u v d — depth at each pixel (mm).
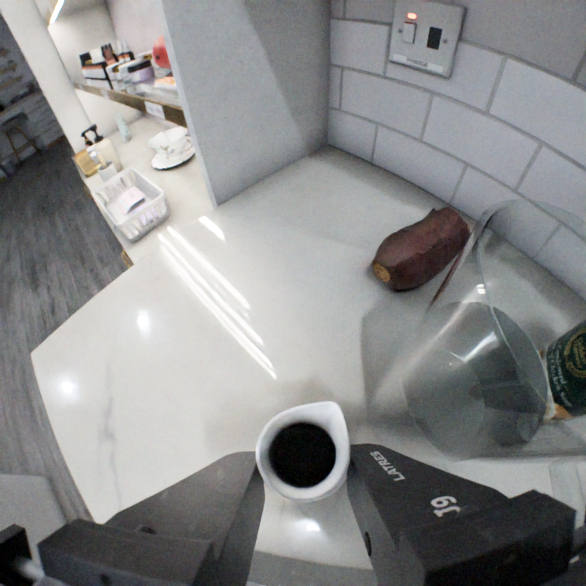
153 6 475
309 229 346
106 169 648
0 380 1086
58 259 1599
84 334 273
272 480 82
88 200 1977
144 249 549
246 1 204
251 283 304
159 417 224
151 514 54
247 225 355
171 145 680
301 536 169
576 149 188
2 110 2201
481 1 159
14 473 816
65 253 1627
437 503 54
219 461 96
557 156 210
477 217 346
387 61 284
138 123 1008
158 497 64
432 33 215
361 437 213
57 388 235
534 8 132
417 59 250
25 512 596
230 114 299
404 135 350
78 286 1449
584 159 187
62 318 1322
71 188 2152
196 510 59
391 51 264
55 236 1751
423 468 76
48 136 2881
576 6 108
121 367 251
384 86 316
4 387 1064
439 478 67
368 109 361
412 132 338
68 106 778
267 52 269
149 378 245
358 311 280
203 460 204
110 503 176
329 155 448
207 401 234
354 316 277
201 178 684
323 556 159
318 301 288
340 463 85
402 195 383
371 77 318
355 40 289
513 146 245
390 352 254
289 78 319
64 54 625
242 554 56
